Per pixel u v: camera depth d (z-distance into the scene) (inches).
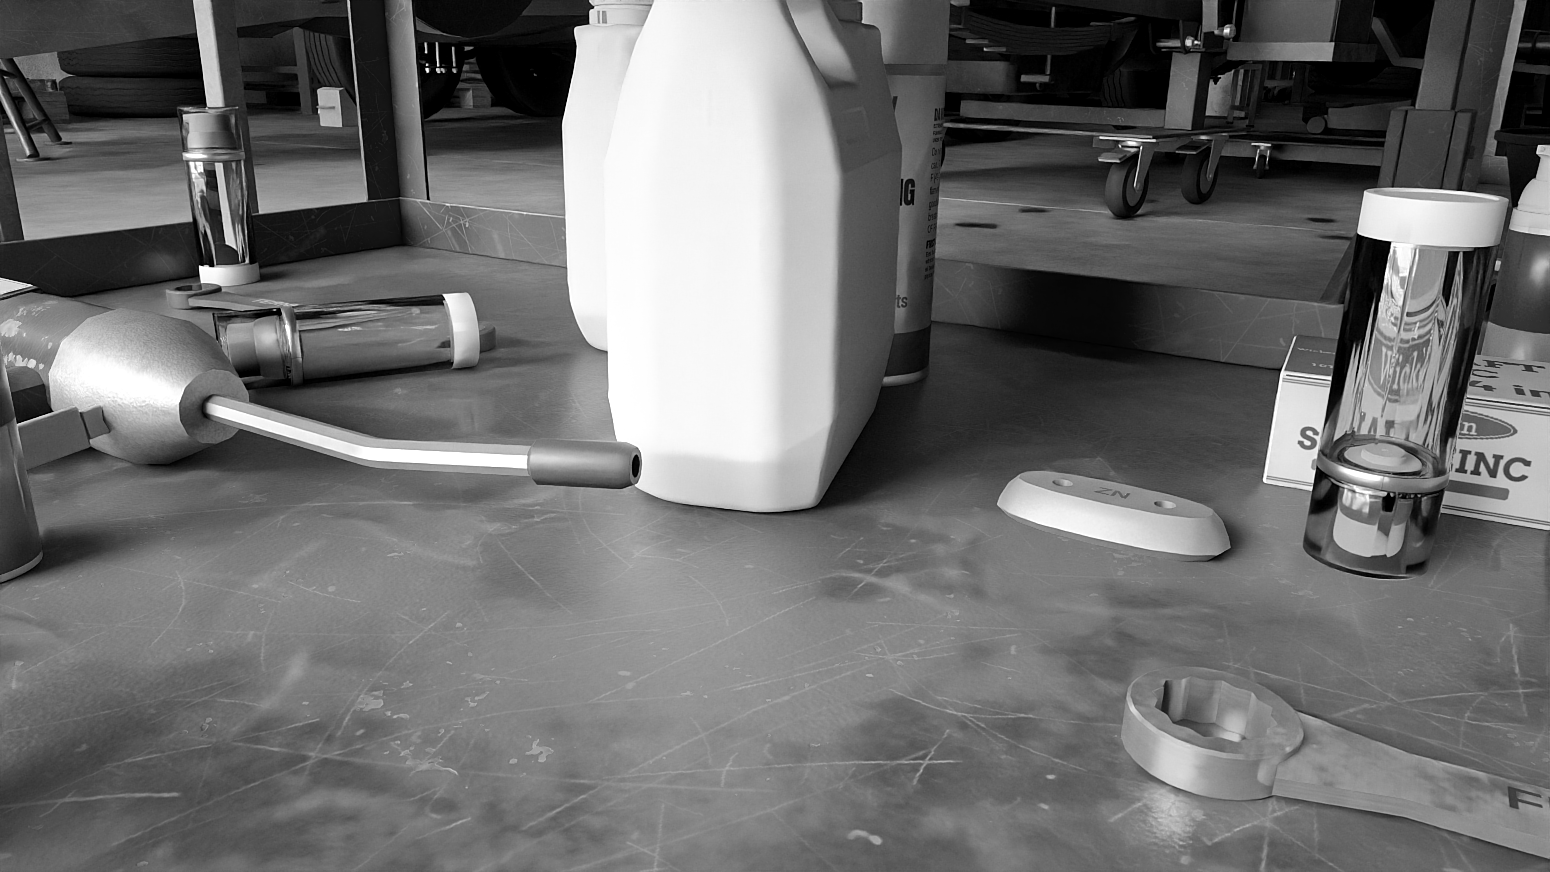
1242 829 9.43
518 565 14.10
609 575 13.87
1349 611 13.24
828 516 15.76
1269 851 9.17
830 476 16.30
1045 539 15.11
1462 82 38.74
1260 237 78.86
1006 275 26.28
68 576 13.61
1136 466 17.89
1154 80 176.86
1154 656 12.17
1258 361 23.74
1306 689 11.57
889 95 18.32
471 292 30.10
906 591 13.57
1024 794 9.85
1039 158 140.18
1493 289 41.24
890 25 19.95
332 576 13.72
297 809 9.50
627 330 15.20
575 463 13.64
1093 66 97.98
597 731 10.67
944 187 106.60
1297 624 12.91
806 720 10.90
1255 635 12.65
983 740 10.62
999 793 9.85
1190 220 86.85
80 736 10.45
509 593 13.37
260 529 15.04
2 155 49.62
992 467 17.75
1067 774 10.13
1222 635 12.64
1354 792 9.45
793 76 13.70
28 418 16.85
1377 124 195.00
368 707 11.00
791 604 13.20
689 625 12.68
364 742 10.44
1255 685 10.72
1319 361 17.24
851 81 16.10
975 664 11.95
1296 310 23.08
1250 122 217.13
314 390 21.22
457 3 51.07
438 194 95.52
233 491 16.31
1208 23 83.43
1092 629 12.73
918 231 21.36
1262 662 12.08
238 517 15.41
